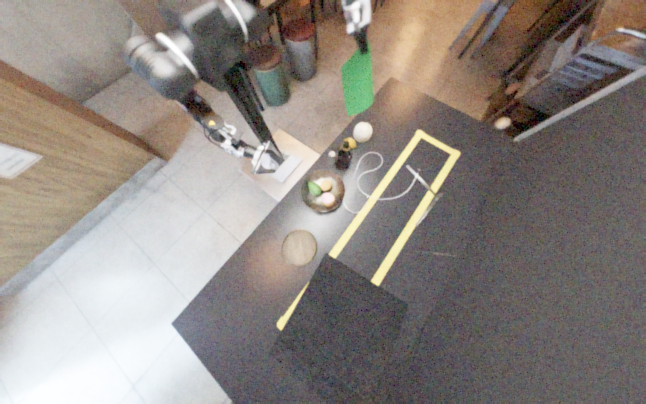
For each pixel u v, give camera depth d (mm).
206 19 365
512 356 363
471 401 373
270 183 1050
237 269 685
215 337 613
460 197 763
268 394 559
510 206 625
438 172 805
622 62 837
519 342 368
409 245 701
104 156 1257
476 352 424
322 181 739
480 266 571
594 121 553
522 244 498
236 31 432
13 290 1274
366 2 296
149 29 1477
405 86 985
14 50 1475
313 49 1730
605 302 304
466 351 444
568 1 1682
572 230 415
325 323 616
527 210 555
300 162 1087
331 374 569
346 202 766
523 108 1410
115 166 1344
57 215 1235
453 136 868
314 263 686
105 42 1822
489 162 816
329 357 584
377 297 639
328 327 612
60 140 1051
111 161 1306
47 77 1669
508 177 735
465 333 475
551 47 1326
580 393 269
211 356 595
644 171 371
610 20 927
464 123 893
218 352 598
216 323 626
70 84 1797
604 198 401
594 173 454
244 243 717
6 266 1175
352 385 559
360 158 838
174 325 627
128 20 1860
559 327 332
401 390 529
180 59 380
